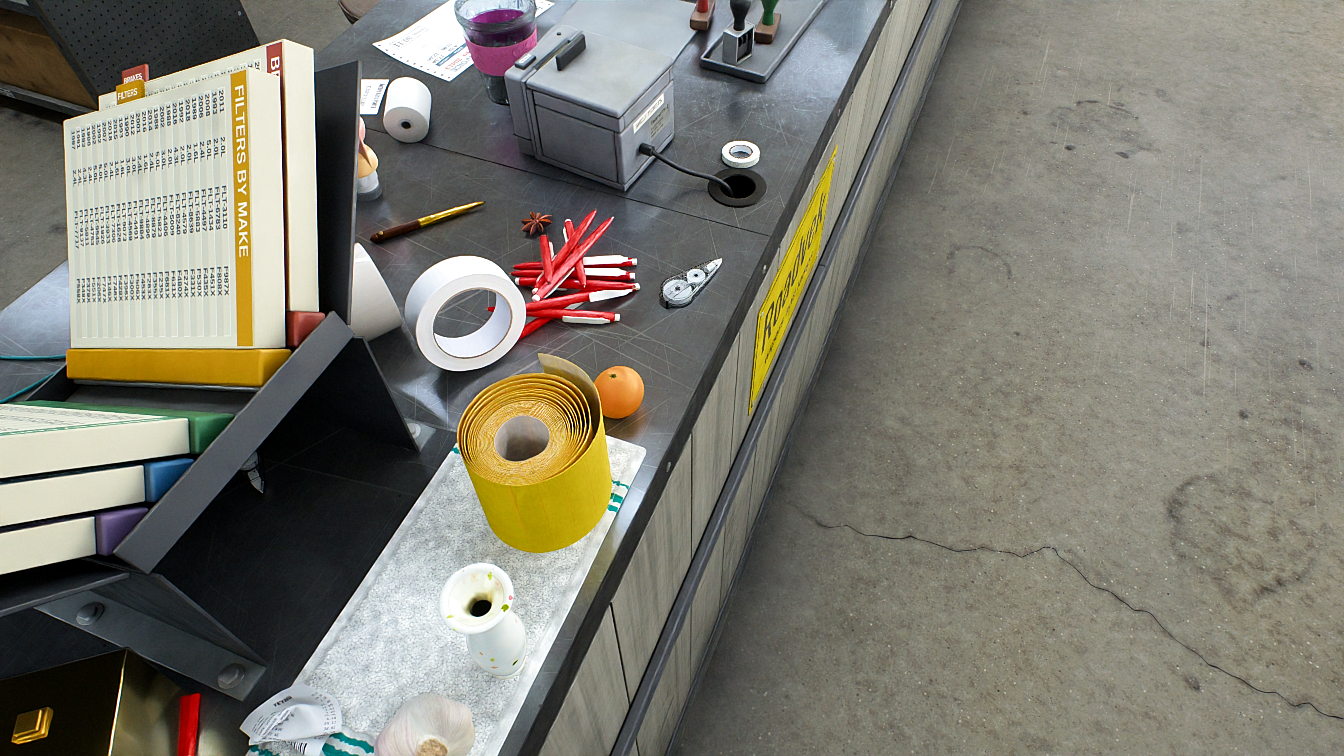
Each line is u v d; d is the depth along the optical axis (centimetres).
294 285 63.6
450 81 115.7
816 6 124.3
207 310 64.3
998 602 173.3
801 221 112.5
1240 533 182.7
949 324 220.0
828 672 164.7
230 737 63.3
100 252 72.8
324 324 63.1
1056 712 160.1
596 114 93.8
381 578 70.4
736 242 95.7
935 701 161.3
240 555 72.3
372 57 119.3
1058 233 240.8
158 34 263.3
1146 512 185.8
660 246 95.4
